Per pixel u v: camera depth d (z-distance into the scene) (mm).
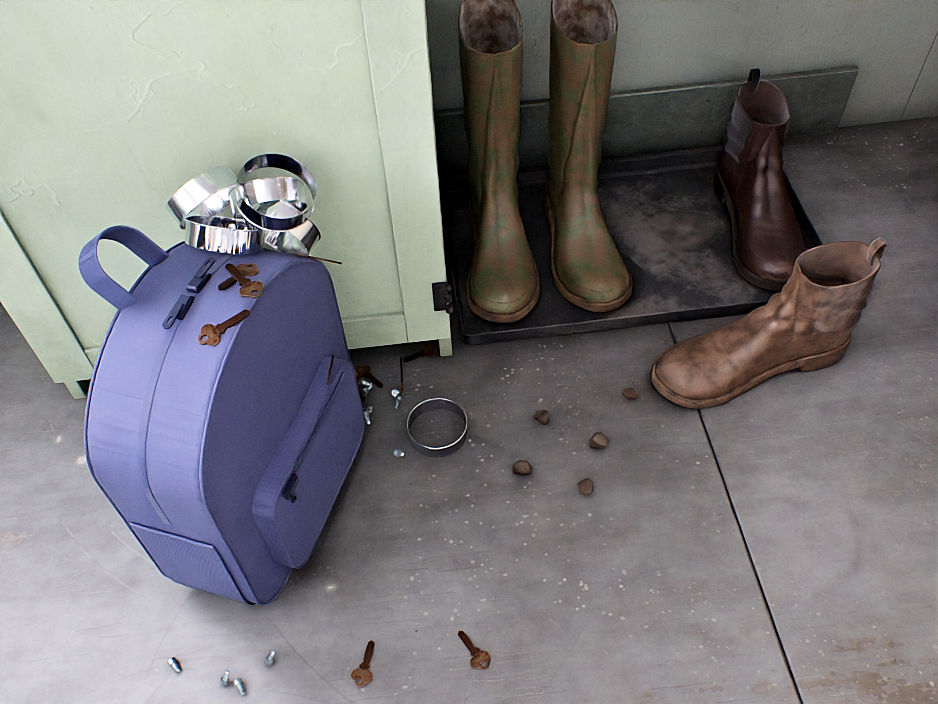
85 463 1219
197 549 929
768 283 1341
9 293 1082
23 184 969
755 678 1007
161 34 853
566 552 1110
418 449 1204
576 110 1257
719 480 1166
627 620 1053
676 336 1320
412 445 1216
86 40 850
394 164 999
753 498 1148
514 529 1132
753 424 1219
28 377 1317
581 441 1212
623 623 1051
